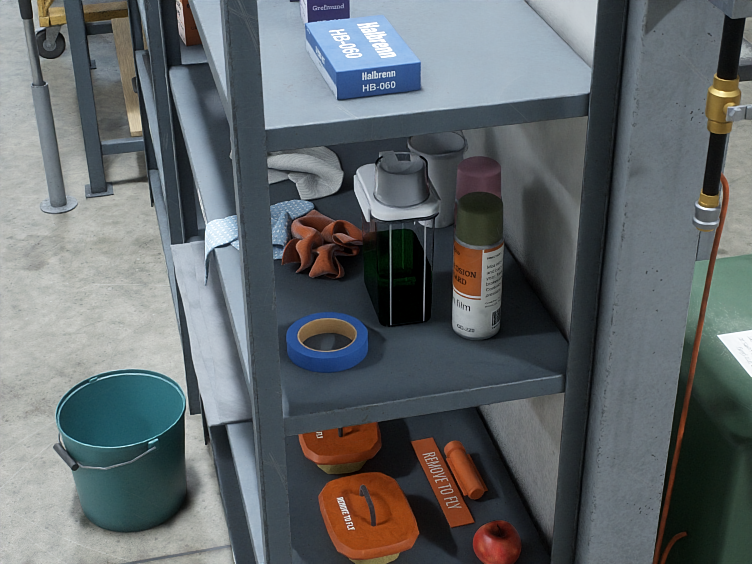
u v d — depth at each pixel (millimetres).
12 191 4178
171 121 2612
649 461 1729
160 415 2923
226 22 1313
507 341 1740
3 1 5726
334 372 1684
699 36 1406
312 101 1451
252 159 1401
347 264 1917
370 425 2128
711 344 2131
